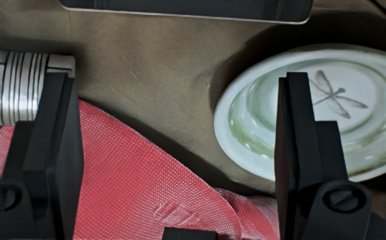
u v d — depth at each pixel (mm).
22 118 367
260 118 401
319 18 363
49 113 207
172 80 396
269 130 408
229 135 393
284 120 206
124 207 417
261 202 456
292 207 198
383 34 370
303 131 200
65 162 206
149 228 429
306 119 204
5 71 369
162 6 306
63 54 384
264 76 377
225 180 459
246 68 389
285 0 302
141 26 369
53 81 217
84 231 418
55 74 219
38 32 373
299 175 191
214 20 366
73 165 219
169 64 388
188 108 412
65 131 206
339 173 201
